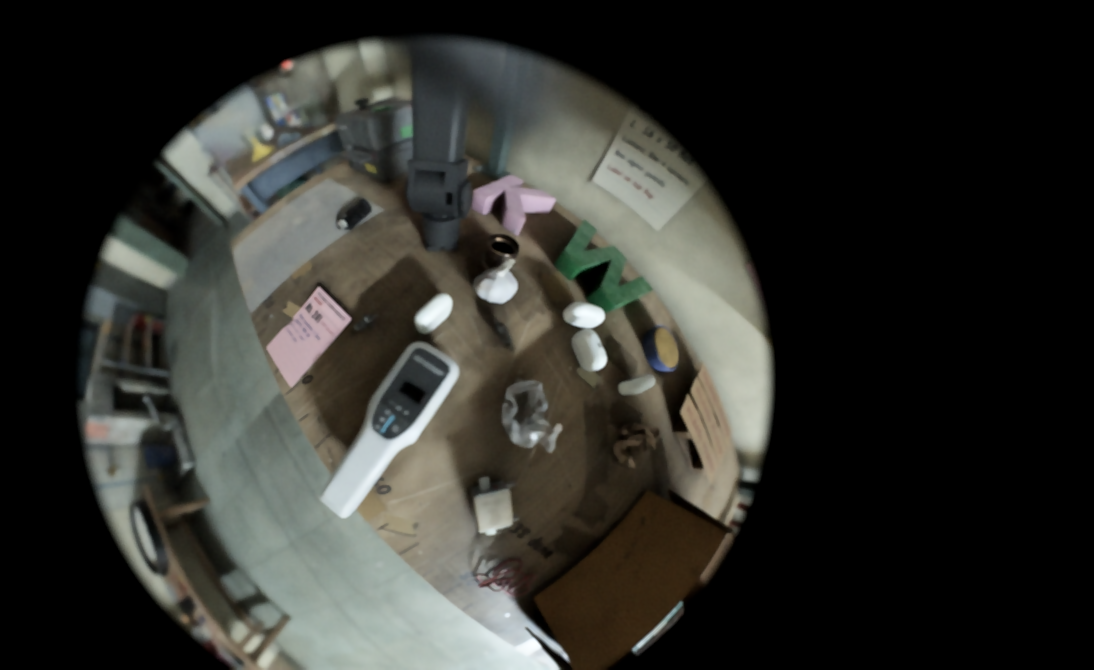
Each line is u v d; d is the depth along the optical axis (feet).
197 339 4.313
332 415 0.826
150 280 4.323
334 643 2.437
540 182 0.982
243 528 3.163
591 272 0.839
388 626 2.563
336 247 1.008
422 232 0.976
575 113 0.423
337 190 1.156
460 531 0.698
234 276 4.601
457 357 0.830
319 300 0.919
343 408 0.828
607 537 0.579
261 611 2.638
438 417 0.792
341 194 1.136
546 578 0.607
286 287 0.987
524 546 0.657
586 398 0.752
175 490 3.355
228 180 4.304
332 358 0.874
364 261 0.965
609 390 0.746
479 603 0.611
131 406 2.884
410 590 2.759
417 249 0.953
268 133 1.553
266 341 0.929
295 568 2.939
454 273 0.907
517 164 0.983
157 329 4.548
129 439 2.474
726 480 0.500
